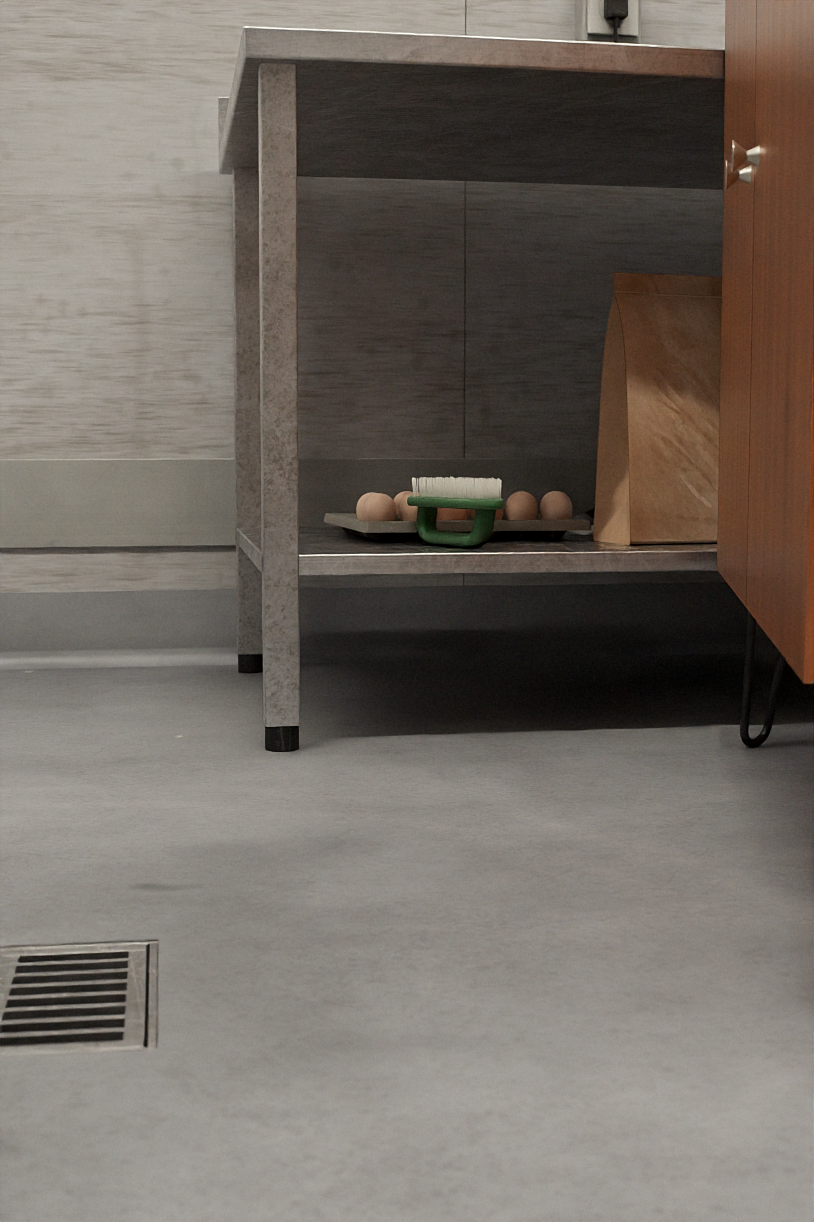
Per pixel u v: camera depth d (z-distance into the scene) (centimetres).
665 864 124.3
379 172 227.5
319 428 242.6
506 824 137.9
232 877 120.5
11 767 162.4
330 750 172.2
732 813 141.8
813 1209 66.9
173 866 123.7
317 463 242.4
